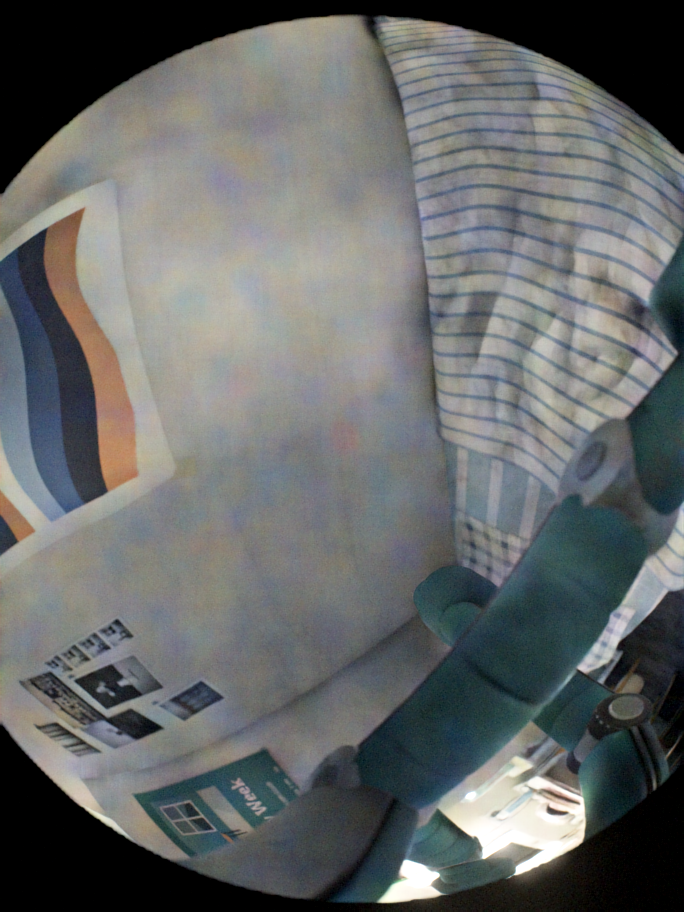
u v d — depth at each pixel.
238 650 0.519
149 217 0.249
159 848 0.222
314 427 0.455
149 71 0.097
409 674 0.686
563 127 0.167
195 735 0.536
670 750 0.815
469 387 0.417
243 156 0.268
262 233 0.323
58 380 0.254
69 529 0.302
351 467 0.516
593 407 0.303
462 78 0.189
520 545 0.455
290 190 0.316
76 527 0.306
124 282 0.257
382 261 0.418
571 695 0.056
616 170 0.161
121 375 0.291
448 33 0.116
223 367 0.360
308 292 0.381
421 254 0.446
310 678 0.665
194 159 0.242
